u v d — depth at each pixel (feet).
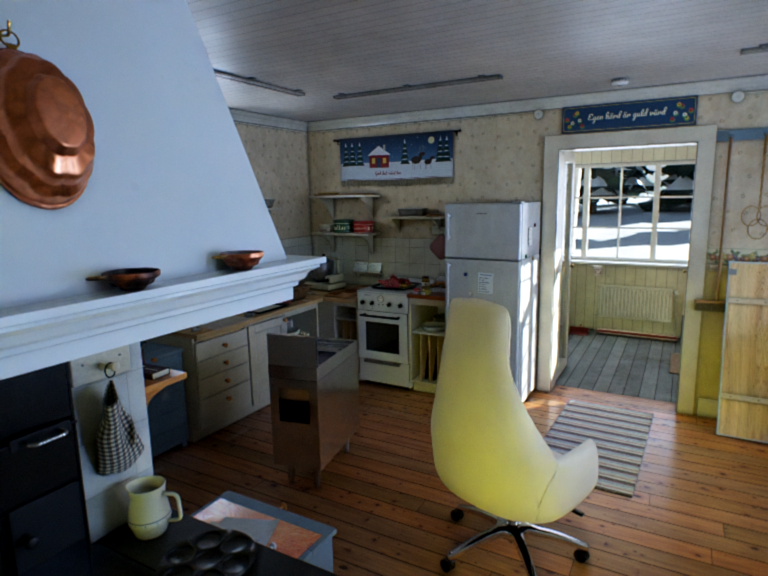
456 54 9.283
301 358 9.604
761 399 11.687
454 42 8.542
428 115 15.362
